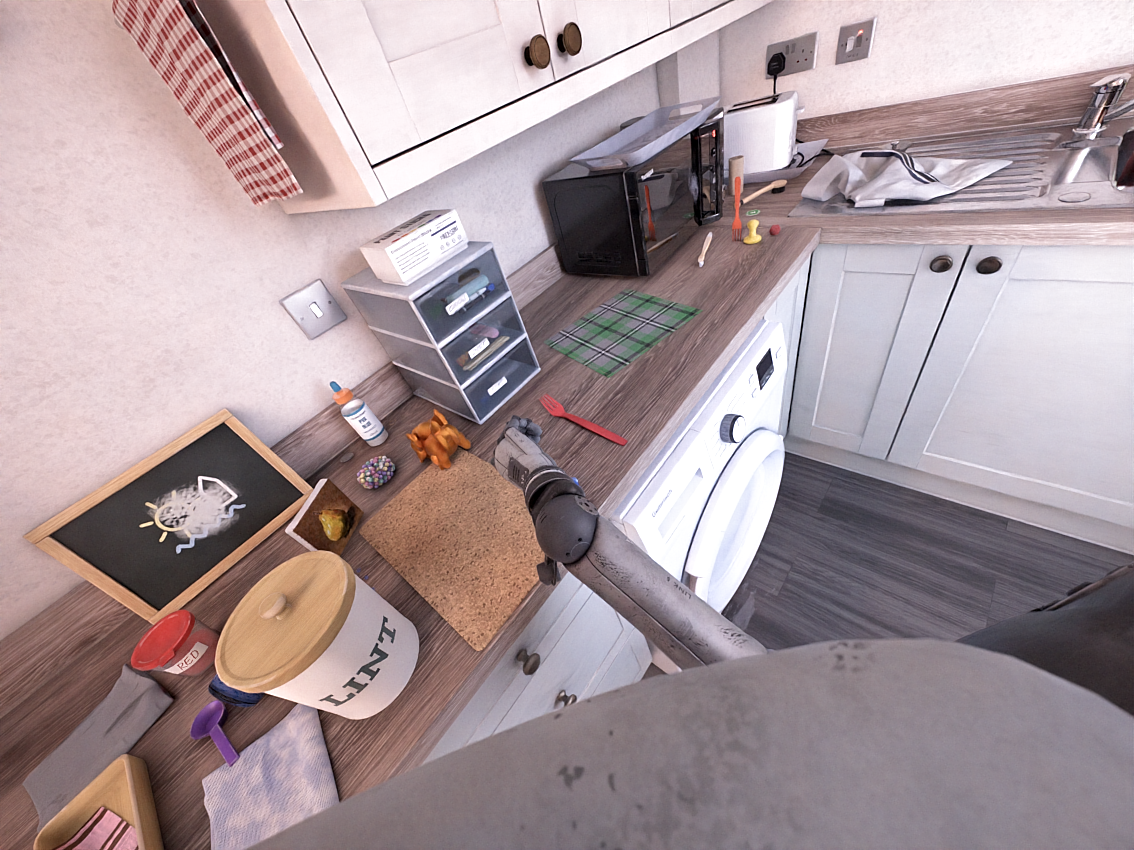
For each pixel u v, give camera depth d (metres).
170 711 0.566
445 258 0.705
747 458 0.849
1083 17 0.964
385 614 0.482
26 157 0.523
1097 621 0.098
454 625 0.535
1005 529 1.258
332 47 0.443
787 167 1.312
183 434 0.705
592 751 0.061
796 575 1.326
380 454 0.852
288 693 0.402
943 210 0.908
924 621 1.152
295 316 0.774
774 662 0.067
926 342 1.055
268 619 0.422
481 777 0.063
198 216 0.648
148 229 0.614
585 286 1.146
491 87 0.583
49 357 0.582
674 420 0.709
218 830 0.443
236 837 0.434
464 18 0.534
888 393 1.201
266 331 0.756
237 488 0.741
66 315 0.582
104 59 0.544
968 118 1.150
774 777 0.053
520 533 0.609
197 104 0.520
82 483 0.642
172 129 0.603
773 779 0.053
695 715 0.061
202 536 0.712
